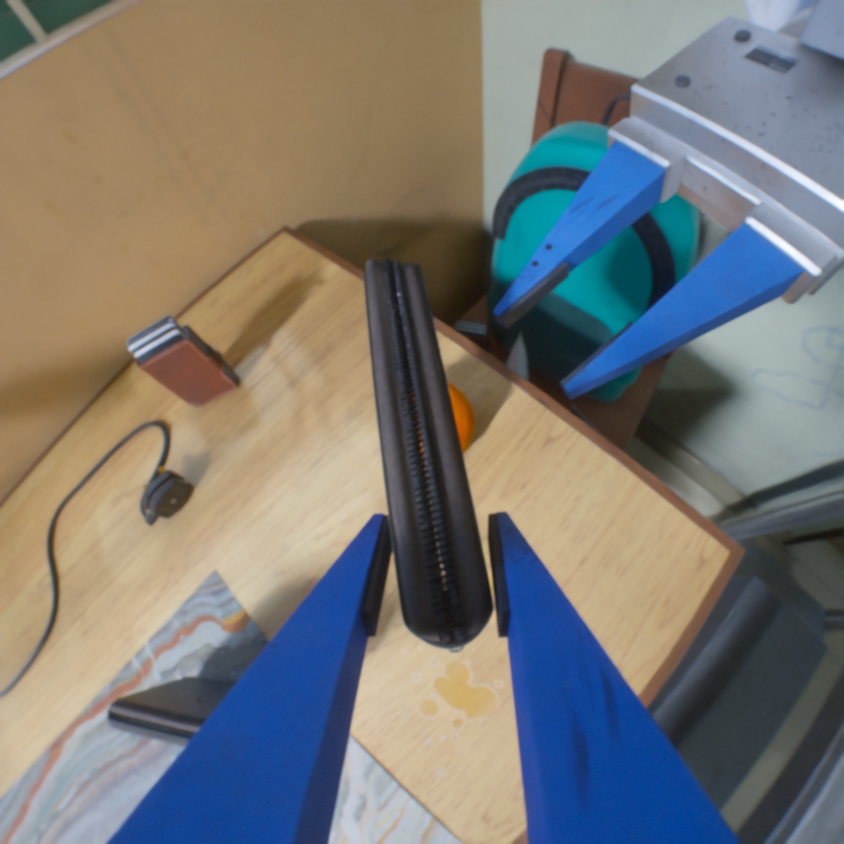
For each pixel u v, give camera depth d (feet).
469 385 1.194
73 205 0.967
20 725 0.862
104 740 0.836
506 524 0.296
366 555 0.268
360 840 0.707
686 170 0.390
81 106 0.817
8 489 1.277
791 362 1.793
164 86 0.946
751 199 0.337
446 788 0.751
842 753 0.732
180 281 1.461
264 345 1.357
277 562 1.034
